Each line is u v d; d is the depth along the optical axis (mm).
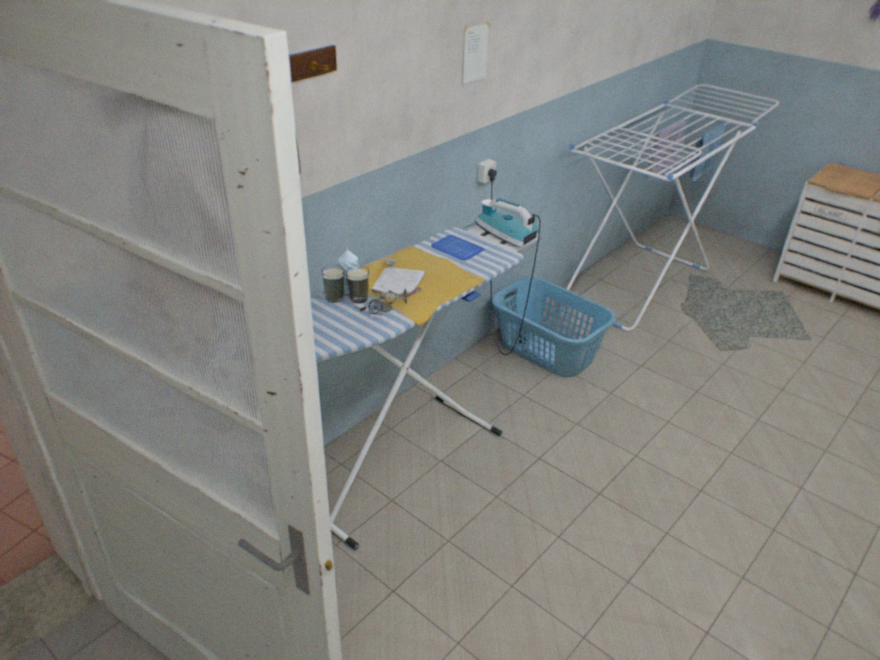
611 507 3011
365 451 2860
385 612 2591
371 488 3062
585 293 4367
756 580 2742
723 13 4482
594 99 3850
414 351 2843
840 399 3618
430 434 3338
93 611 2570
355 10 2437
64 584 2656
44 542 2804
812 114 4391
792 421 3475
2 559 2738
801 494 3100
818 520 2987
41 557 2748
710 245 4901
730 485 3130
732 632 2565
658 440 3345
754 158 4718
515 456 3236
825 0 4111
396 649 2478
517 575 2730
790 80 4393
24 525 2870
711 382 3701
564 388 3632
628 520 2958
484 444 3293
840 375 3776
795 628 2585
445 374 3699
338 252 2833
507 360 3808
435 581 2700
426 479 3111
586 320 3830
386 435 3325
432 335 3569
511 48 3148
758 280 4539
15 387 2068
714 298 4348
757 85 4525
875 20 4000
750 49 4466
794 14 4237
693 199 5106
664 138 3901
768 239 4878
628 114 4208
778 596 2689
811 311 4265
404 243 3120
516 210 2908
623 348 3920
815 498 3084
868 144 4265
